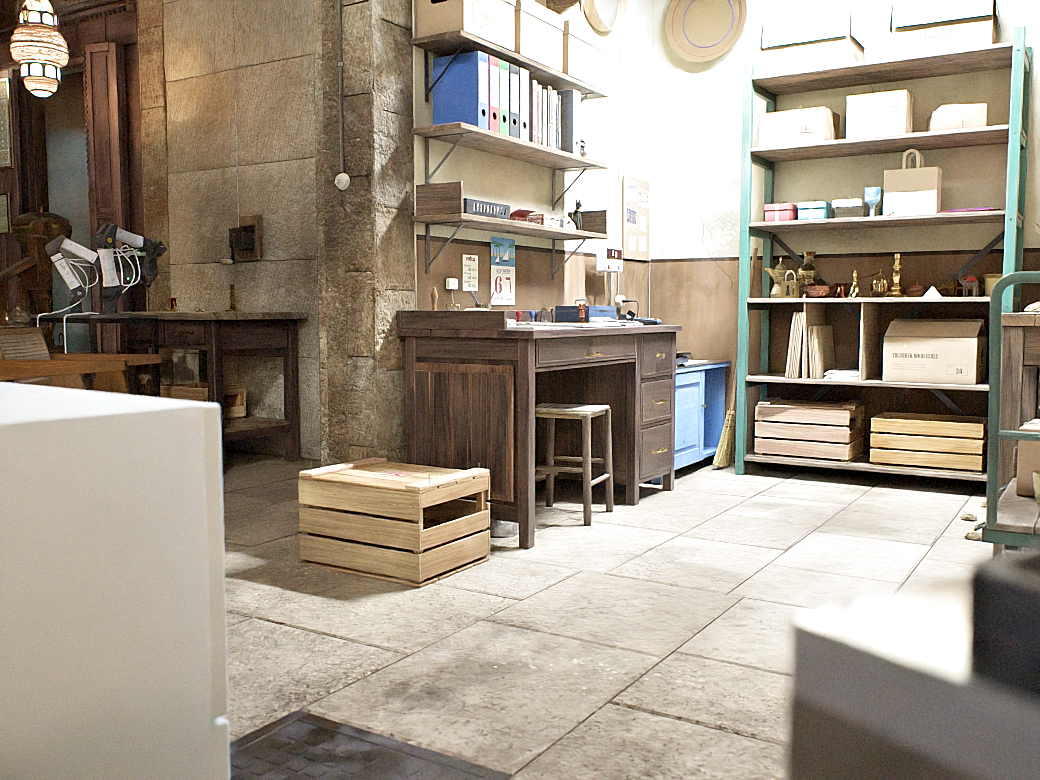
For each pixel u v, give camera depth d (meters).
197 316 4.958
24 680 0.957
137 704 1.057
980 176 4.733
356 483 3.114
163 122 6.040
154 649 1.070
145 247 5.016
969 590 0.317
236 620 2.691
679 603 2.848
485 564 3.282
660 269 5.667
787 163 5.228
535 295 4.596
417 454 3.703
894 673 0.291
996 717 0.264
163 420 1.064
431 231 3.880
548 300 4.703
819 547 3.518
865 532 3.755
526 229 4.127
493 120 3.799
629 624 2.659
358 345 3.669
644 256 5.594
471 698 2.152
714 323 5.514
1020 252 4.622
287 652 2.440
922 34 4.467
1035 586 0.294
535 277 4.589
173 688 1.092
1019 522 2.448
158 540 1.067
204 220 5.901
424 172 3.824
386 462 3.527
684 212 5.562
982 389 4.406
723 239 5.450
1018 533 2.419
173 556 1.083
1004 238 4.697
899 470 4.624
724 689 2.204
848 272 5.099
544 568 3.233
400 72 3.674
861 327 4.687
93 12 6.437
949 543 3.579
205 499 1.110
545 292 4.675
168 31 5.955
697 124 5.482
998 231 4.709
